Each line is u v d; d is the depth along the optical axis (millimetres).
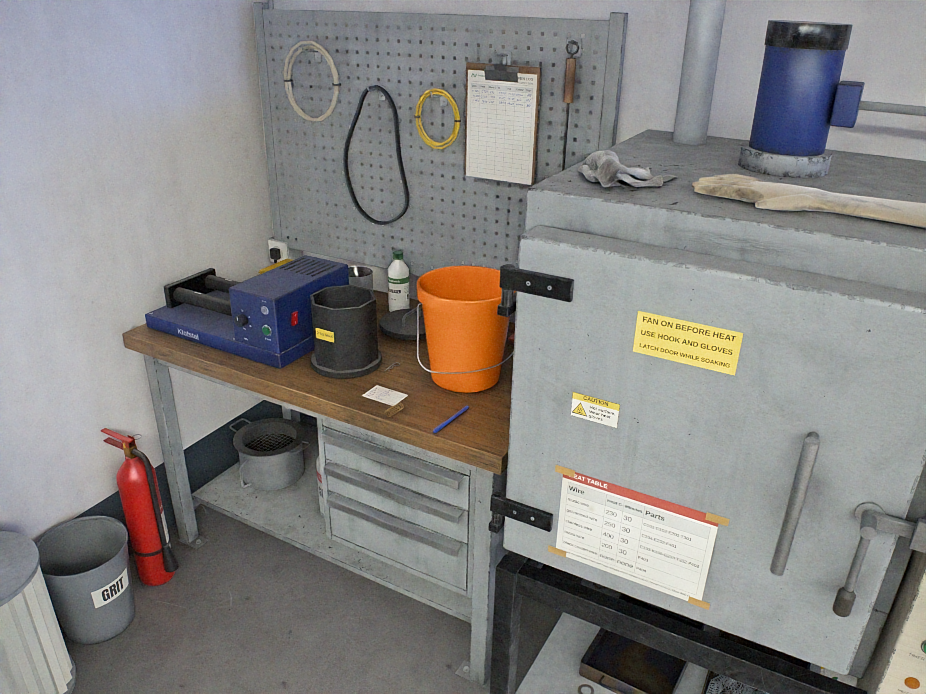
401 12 2217
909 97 1670
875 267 1110
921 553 1218
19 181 1924
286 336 2055
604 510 1422
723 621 1383
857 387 1103
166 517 2672
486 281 2034
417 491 1950
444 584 2038
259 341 2064
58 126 1983
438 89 2114
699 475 1292
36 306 2048
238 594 2405
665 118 1959
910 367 1055
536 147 2170
